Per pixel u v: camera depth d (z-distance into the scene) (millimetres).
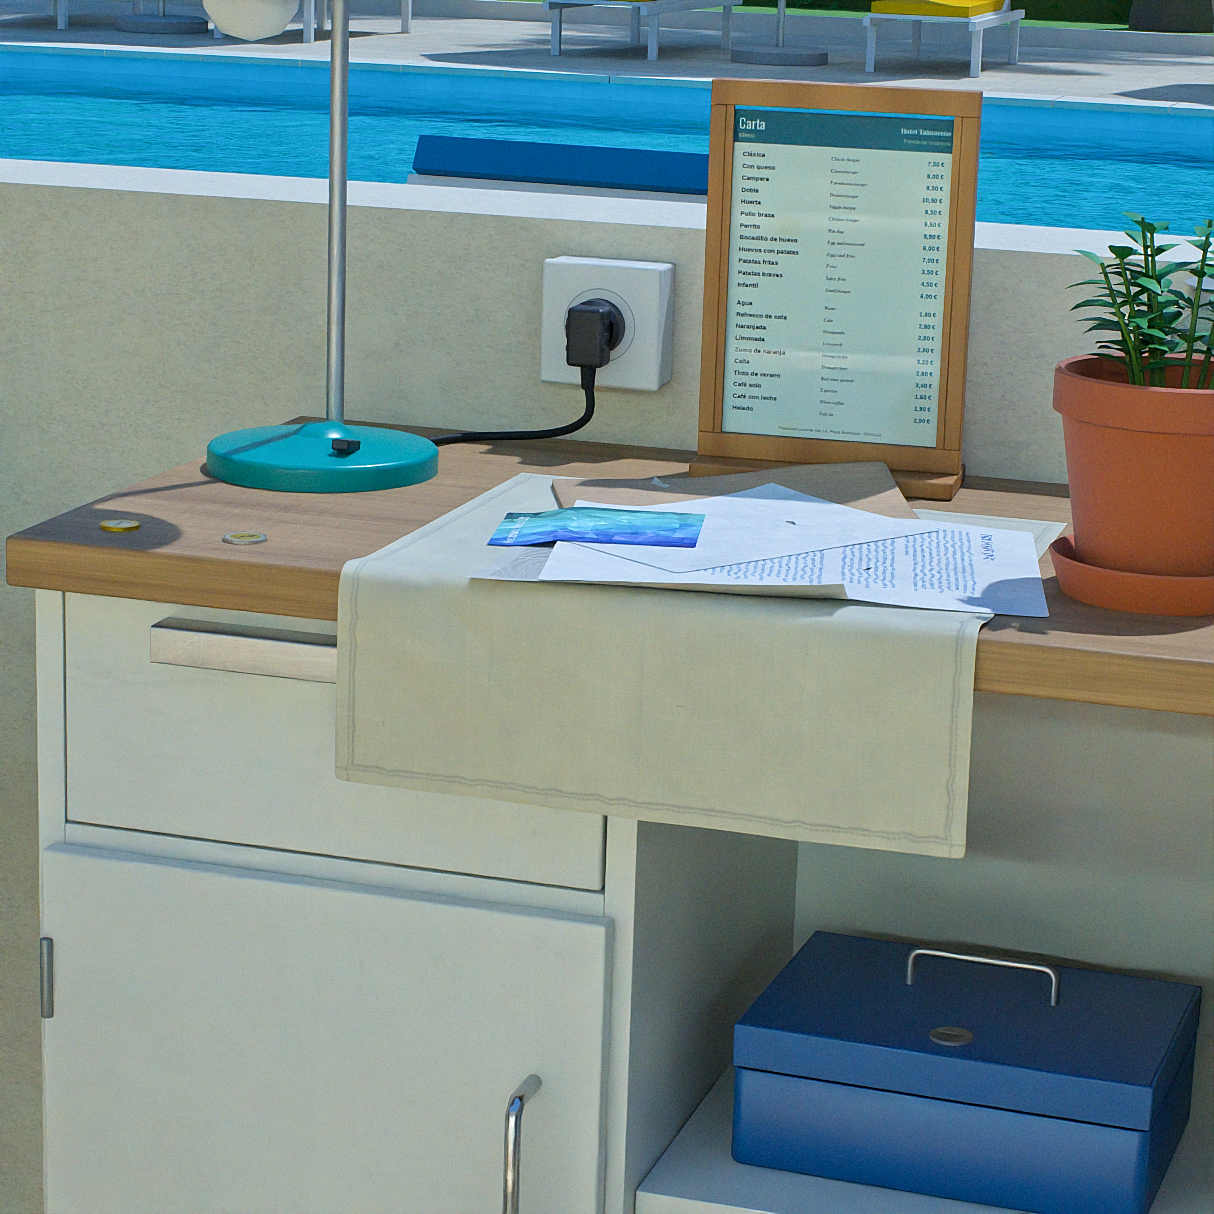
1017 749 2090
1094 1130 1777
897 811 1660
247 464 1950
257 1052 1830
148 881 1827
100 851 1844
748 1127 1850
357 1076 1813
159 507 1882
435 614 1716
